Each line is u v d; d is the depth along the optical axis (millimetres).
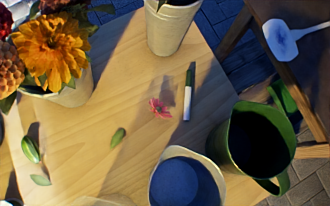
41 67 349
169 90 772
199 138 751
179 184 720
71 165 715
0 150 708
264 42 881
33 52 336
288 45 751
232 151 746
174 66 787
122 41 791
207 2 1663
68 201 696
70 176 709
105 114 748
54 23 341
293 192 1471
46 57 333
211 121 763
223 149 559
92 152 725
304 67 749
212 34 1622
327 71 753
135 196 711
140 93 765
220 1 1673
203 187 667
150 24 618
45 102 743
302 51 759
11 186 692
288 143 564
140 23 806
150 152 736
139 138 741
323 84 744
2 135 702
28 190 694
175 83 777
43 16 344
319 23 782
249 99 1307
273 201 1455
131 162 727
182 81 780
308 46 764
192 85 779
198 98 773
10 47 349
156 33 640
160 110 727
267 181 651
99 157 724
